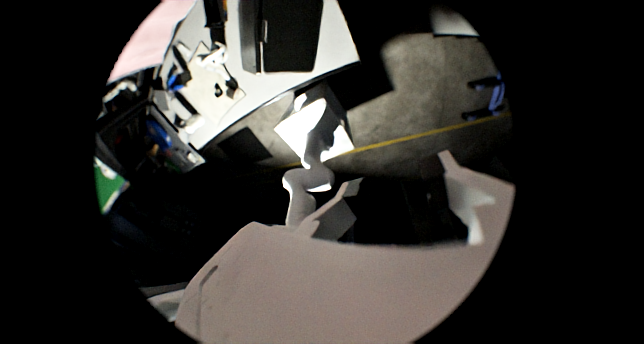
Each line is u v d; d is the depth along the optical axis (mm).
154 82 401
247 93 484
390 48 732
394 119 1194
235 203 4230
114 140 321
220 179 2962
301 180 565
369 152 1593
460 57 525
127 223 1586
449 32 240
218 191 3707
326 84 908
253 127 1589
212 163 2453
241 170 2419
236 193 3419
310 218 61
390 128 1282
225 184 3125
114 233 1069
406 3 356
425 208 2009
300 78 419
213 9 215
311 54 334
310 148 692
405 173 1761
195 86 462
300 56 326
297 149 943
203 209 4191
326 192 2488
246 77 432
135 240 1635
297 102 1119
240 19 247
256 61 287
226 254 57
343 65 363
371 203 67
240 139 1779
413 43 637
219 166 2482
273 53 288
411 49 678
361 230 4392
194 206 3559
